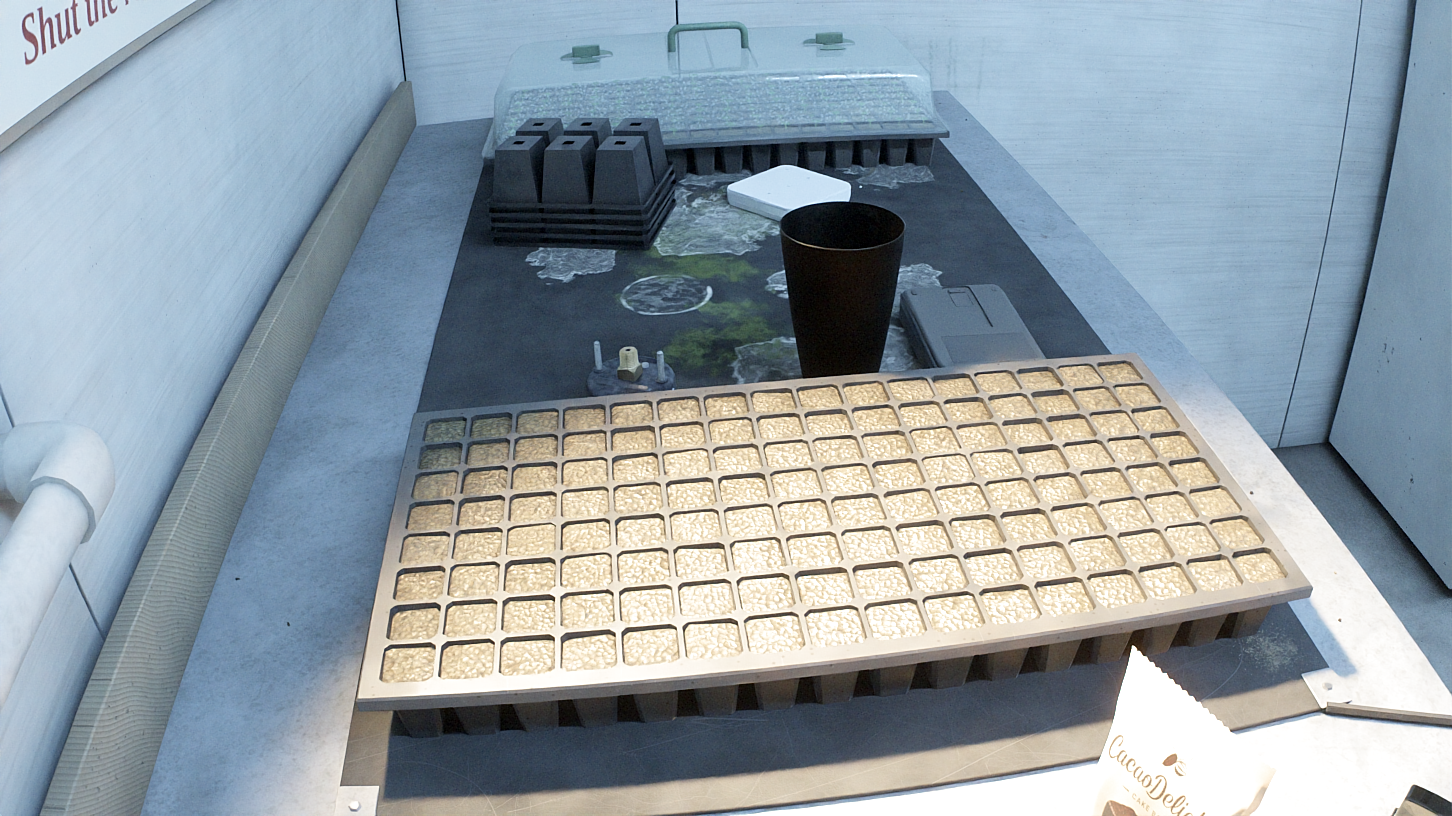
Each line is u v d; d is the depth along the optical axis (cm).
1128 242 188.6
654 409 77.1
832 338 81.0
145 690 56.4
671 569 62.9
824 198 117.2
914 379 79.9
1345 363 208.9
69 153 55.8
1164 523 64.8
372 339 98.6
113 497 60.7
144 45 63.1
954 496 68.0
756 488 69.5
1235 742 35.2
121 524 61.5
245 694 61.4
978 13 163.9
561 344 95.6
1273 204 187.2
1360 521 196.6
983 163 132.8
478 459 72.9
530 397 88.5
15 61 46.0
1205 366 205.0
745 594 61.4
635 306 101.2
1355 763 53.9
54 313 54.2
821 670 56.7
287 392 89.9
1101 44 168.2
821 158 129.1
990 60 168.4
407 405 88.8
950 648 57.1
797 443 73.5
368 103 135.7
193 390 75.5
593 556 64.1
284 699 61.2
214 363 80.2
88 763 47.9
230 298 84.4
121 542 61.2
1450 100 159.5
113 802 49.7
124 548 61.6
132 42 61.1
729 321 98.3
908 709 59.9
